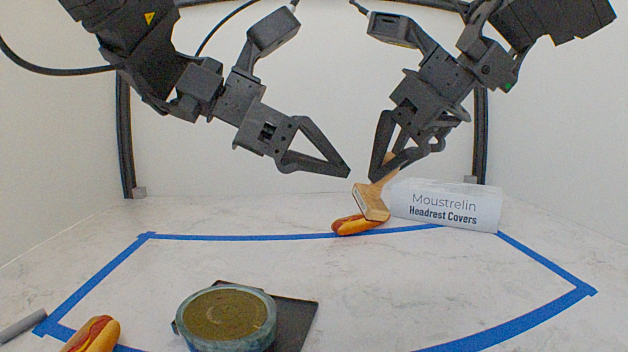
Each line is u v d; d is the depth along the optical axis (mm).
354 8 773
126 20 144
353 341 246
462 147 865
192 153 831
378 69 811
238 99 239
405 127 219
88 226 540
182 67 242
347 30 786
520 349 175
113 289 311
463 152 868
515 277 305
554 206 512
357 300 320
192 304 255
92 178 636
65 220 503
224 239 521
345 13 775
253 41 228
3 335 128
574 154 440
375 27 242
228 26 767
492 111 782
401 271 381
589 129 383
